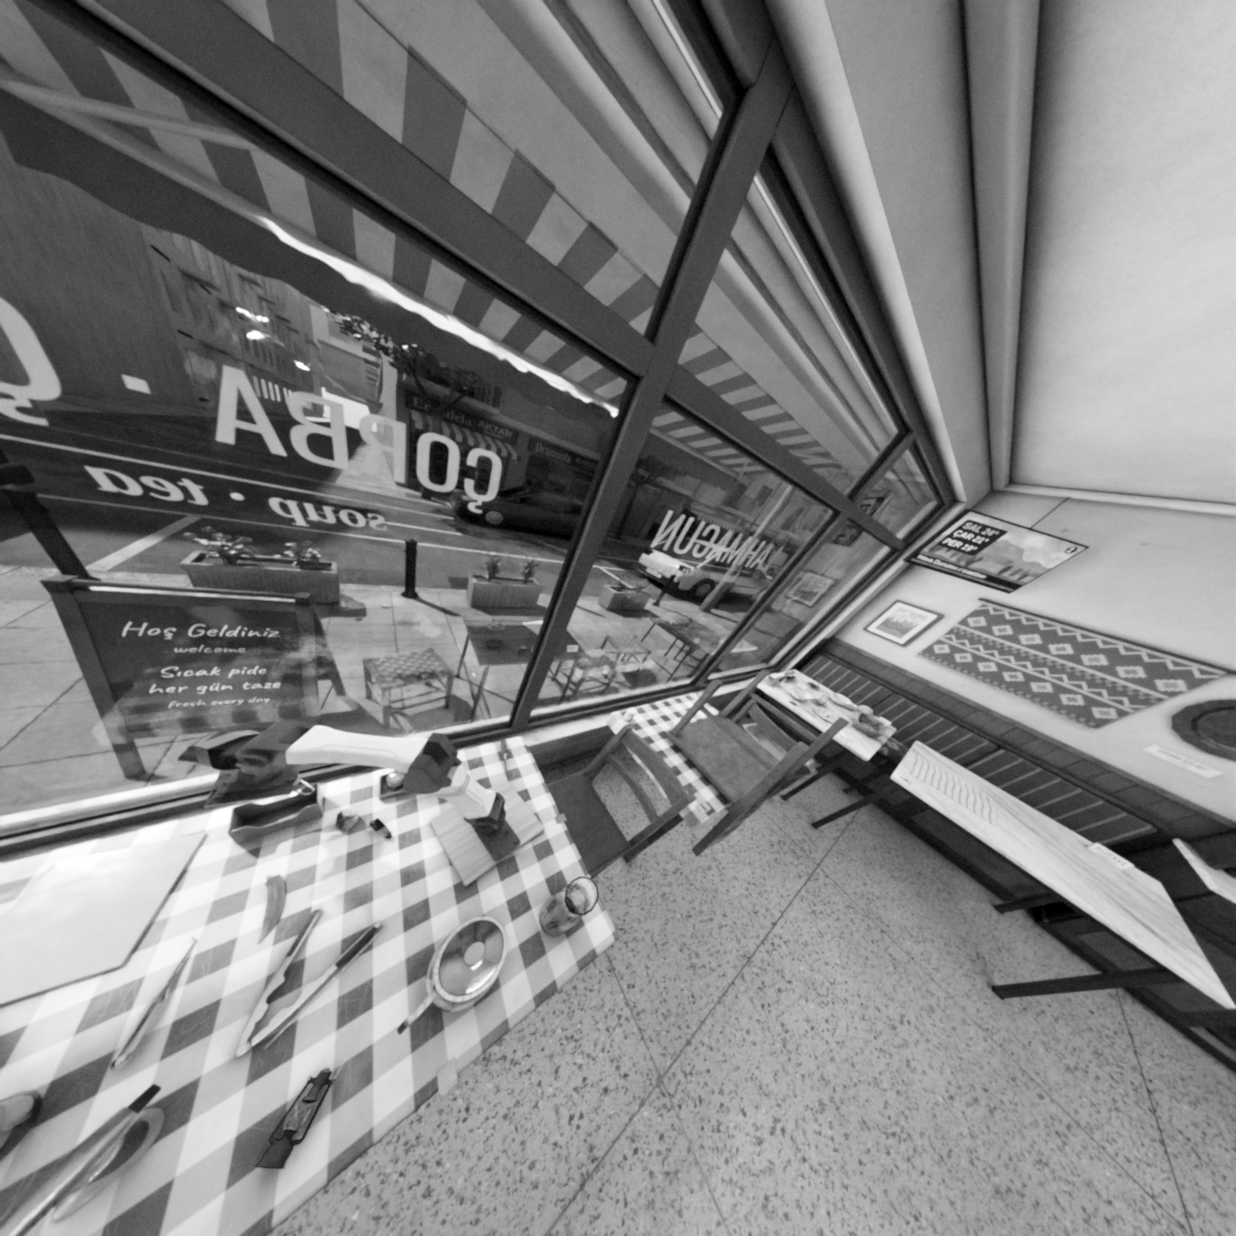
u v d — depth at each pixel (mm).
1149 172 546
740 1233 719
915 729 2293
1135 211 598
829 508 1358
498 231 407
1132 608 1666
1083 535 1775
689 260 522
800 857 1661
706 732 1367
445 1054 484
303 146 315
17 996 427
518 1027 895
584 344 548
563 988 989
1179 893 1372
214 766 491
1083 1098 1101
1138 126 502
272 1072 433
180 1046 431
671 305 555
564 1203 694
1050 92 496
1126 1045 1289
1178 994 1362
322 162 328
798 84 443
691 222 505
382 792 800
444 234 389
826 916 1421
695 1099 869
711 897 1356
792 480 1094
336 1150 399
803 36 401
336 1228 613
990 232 666
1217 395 925
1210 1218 935
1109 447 1311
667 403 693
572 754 1812
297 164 328
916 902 1613
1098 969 1556
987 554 1805
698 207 497
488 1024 521
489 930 550
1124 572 1681
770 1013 1072
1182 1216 924
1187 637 1555
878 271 675
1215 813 1510
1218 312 719
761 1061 967
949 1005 1241
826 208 563
